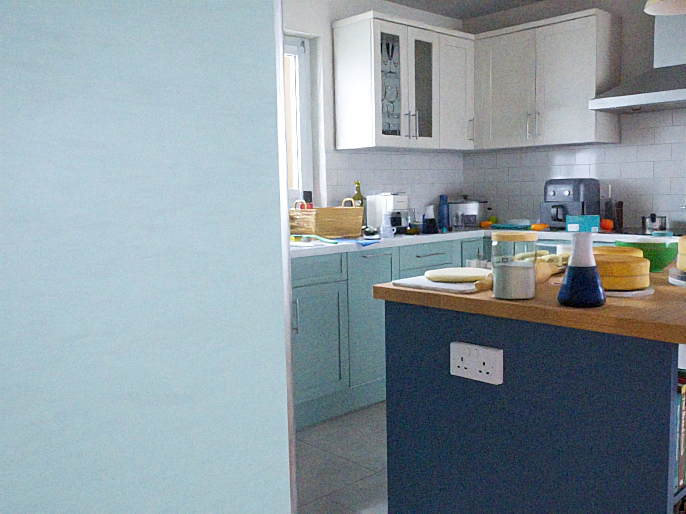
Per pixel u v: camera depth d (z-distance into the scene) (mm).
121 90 436
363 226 3868
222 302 501
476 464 1733
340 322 3364
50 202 409
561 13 4291
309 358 3246
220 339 501
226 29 488
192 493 493
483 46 4338
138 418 459
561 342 1522
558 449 1553
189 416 487
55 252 413
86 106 421
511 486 1659
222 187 494
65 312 420
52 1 403
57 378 419
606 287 1639
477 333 1693
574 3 4221
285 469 554
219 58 485
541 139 4094
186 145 471
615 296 1623
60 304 418
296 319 3114
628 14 3982
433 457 1841
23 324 403
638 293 1625
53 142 408
